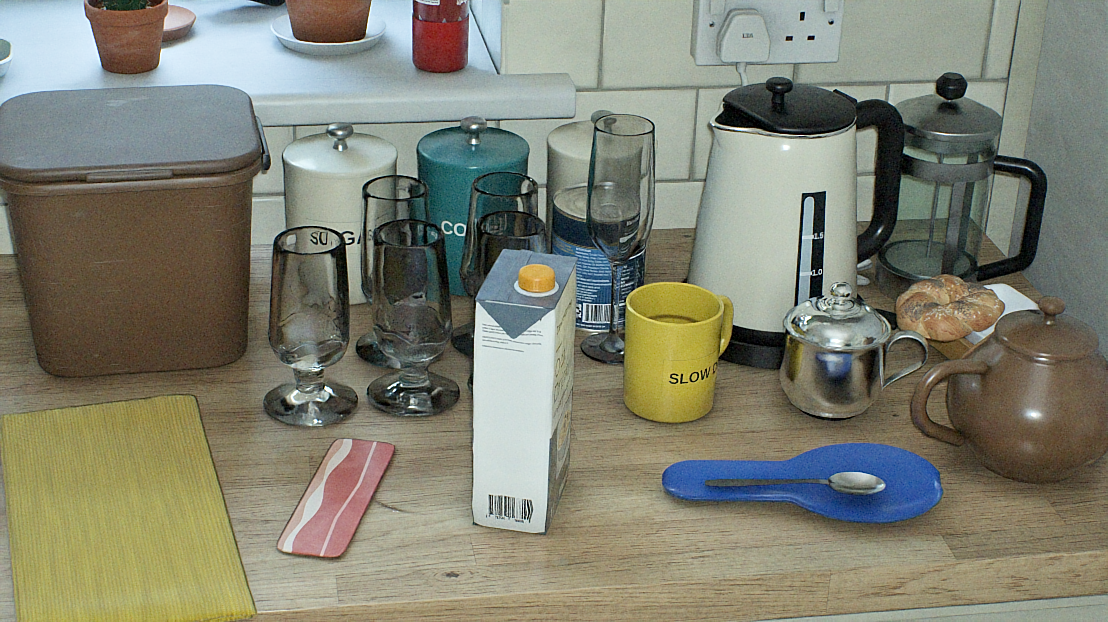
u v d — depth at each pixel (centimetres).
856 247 165.1
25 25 187.9
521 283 131.4
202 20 191.3
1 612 127.1
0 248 178.8
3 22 188.5
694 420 154.4
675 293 156.3
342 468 145.0
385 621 130.4
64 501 139.0
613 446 150.1
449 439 150.2
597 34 179.3
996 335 145.6
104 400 154.0
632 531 138.9
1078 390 142.4
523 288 131.2
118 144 151.6
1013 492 145.8
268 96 172.2
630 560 135.4
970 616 145.5
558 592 131.8
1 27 187.0
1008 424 142.7
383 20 193.4
